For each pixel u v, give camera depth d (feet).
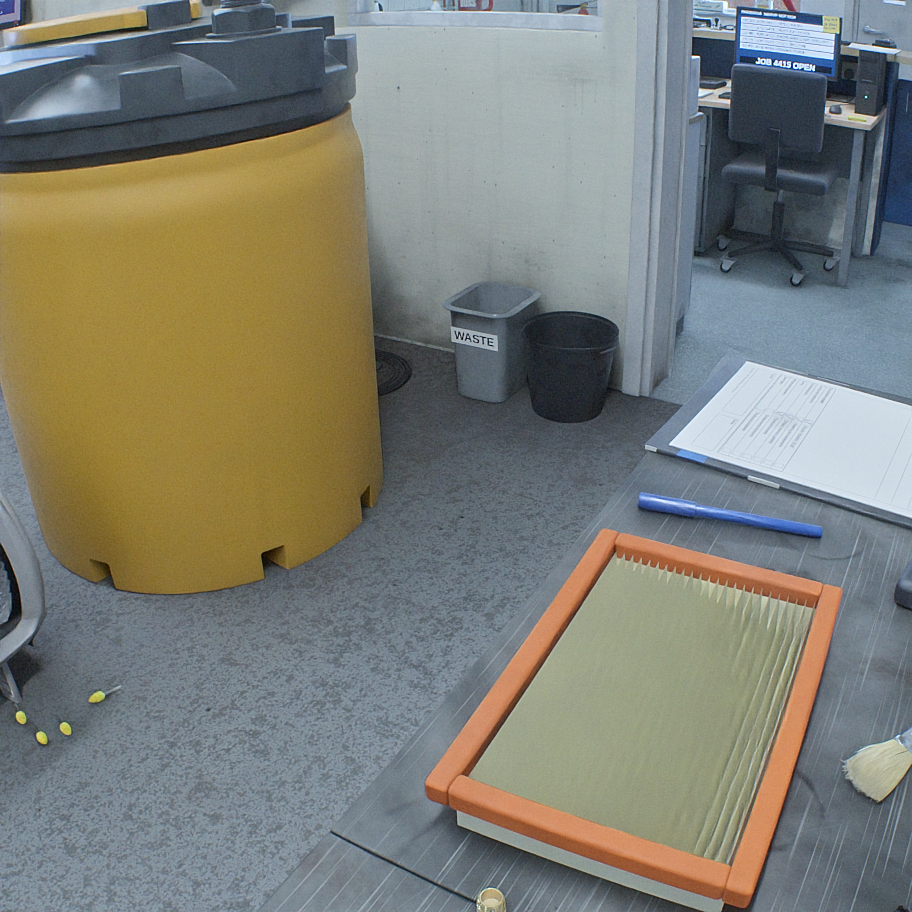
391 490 8.075
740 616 1.953
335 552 7.293
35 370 6.029
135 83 5.021
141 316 5.725
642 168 8.423
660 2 7.625
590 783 1.532
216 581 6.820
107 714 5.696
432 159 9.580
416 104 9.367
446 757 1.513
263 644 6.344
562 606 1.856
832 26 12.101
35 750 5.373
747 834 1.346
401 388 9.805
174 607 6.685
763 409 2.852
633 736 1.585
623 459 8.473
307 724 5.683
